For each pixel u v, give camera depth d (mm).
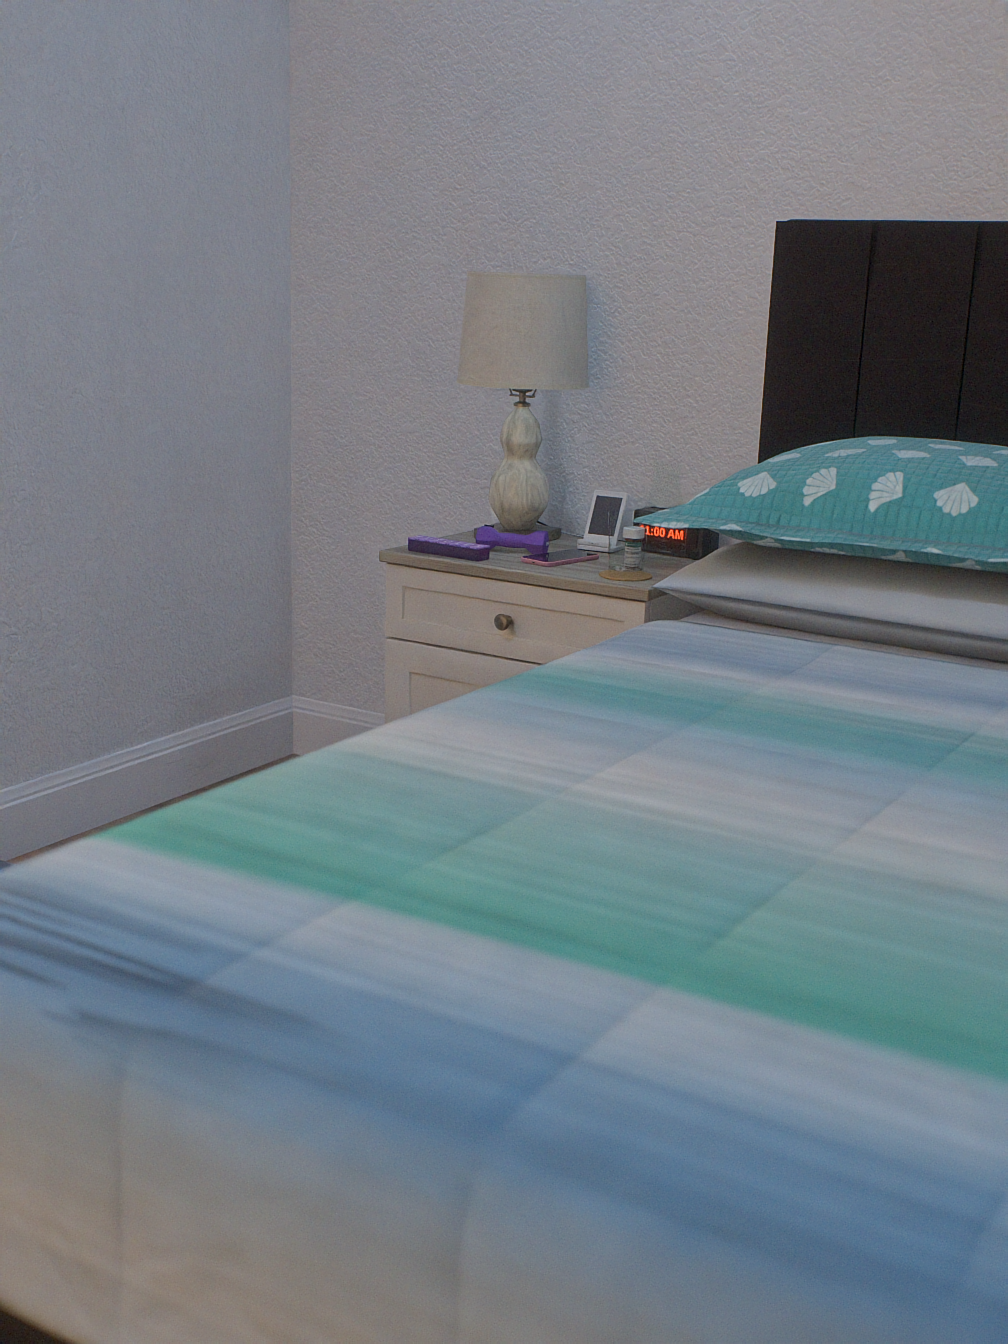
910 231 2696
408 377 3389
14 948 1200
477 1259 946
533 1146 959
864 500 2272
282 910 1278
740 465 3030
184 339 3244
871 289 2751
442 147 3231
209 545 3410
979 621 2218
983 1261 854
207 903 1287
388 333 3393
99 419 3078
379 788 1586
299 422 3569
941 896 1357
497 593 2865
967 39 2663
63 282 2947
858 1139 968
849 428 2820
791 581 2374
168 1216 1085
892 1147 961
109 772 3239
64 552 3055
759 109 2871
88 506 3090
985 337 2664
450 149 3222
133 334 3119
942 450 2368
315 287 3469
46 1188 1148
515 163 3151
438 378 3350
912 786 1653
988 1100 1020
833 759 1736
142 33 3018
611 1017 1114
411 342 3367
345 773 1628
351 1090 1021
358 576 3570
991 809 1589
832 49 2782
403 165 3288
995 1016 1138
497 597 2867
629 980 1173
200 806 1518
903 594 2285
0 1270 1188
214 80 3201
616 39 2988
